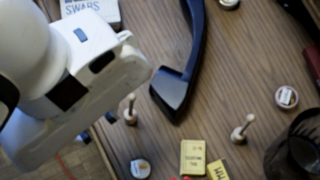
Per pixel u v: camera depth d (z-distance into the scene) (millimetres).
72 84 601
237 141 942
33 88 576
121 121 954
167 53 998
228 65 998
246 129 963
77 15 643
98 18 639
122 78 696
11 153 663
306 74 1003
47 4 1014
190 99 974
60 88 594
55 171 1602
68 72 588
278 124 970
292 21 1035
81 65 606
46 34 554
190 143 934
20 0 517
